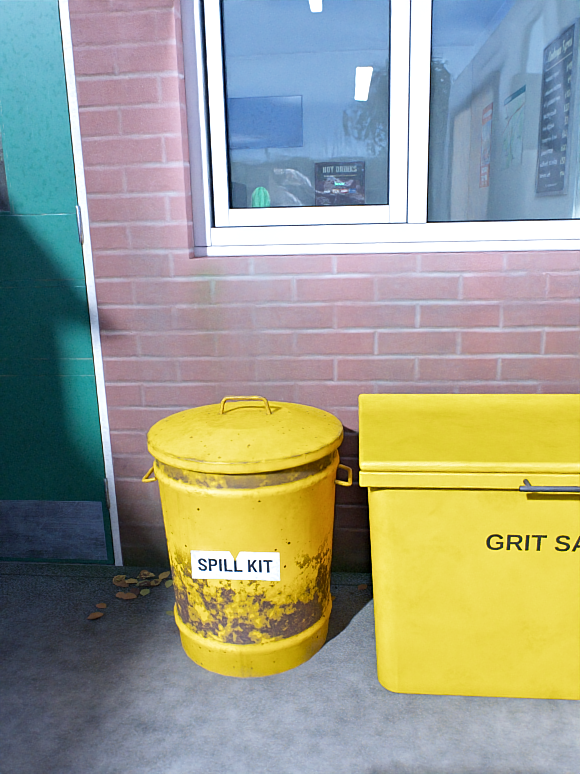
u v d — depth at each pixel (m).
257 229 1.876
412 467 1.329
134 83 1.740
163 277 1.864
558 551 1.378
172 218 1.821
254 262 1.831
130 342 1.922
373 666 1.621
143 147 1.779
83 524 2.089
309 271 1.823
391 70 1.758
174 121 1.755
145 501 2.047
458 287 1.798
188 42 1.767
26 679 1.603
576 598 1.408
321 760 1.346
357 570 2.041
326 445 1.502
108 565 2.121
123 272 1.871
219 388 1.933
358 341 1.860
